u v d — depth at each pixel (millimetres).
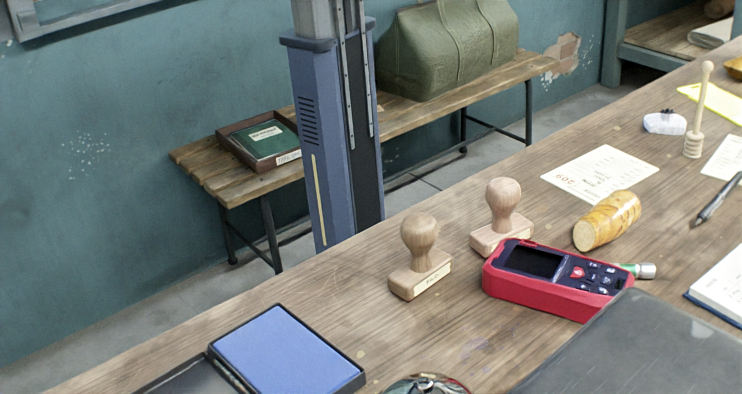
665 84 889
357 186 1316
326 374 470
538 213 646
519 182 697
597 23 3021
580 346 379
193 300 2023
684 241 587
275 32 1986
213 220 2099
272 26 1971
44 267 1789
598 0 2961
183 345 524
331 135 1227
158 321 1948
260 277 2098
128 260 1955
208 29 1845
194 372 495
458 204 670
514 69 2220
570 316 512
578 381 356
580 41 2987
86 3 1603
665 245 585
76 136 1716
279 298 566
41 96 1618
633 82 3187
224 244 2161
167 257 2040
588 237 579
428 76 1984
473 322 523
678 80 898
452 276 574
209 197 2058
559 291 509
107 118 1754
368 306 550
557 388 353
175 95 1858
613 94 3080
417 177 2560
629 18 3182
